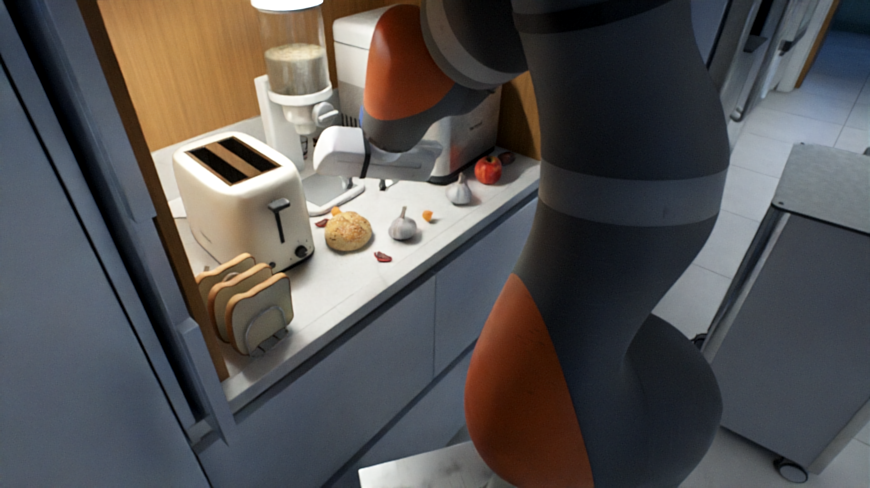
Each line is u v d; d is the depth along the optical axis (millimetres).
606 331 376
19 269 451
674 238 349
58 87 409
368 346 954
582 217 363
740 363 1462
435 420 1373
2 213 424
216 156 926
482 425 441
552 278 390
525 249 435
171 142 1110
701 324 2085
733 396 1529
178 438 679
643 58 295
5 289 449
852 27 5673
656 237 347
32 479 542
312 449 950
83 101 379
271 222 867
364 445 1146
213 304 733
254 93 1217
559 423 400
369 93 675
